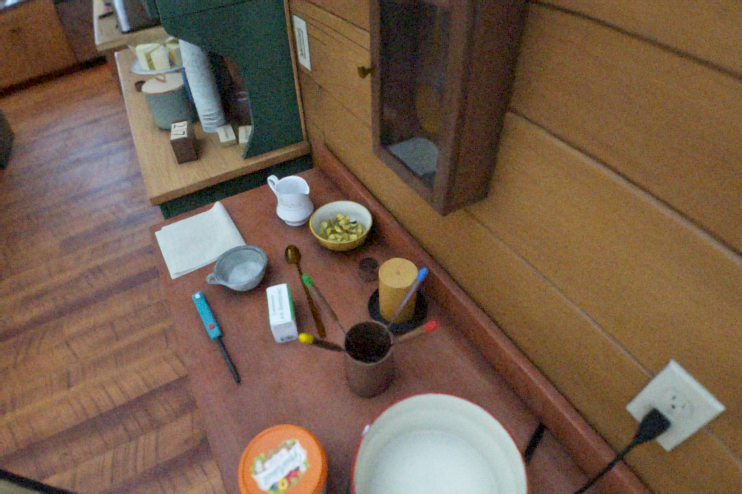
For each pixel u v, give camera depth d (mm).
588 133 401
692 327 369
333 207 945
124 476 1354
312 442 515
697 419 387
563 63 395
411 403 508
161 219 2352
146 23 2067
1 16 3400
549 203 483
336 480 581
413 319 773
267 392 680
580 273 480
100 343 1754
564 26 377
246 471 489
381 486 505
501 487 489
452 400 501
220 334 750
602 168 404
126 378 1634
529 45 422
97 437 1452
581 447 556
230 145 1205
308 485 478
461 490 499
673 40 295
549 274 528
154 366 1676
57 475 1338
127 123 3228
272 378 698
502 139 513
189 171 1115
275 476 485
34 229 2321
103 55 4259
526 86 448
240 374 704
